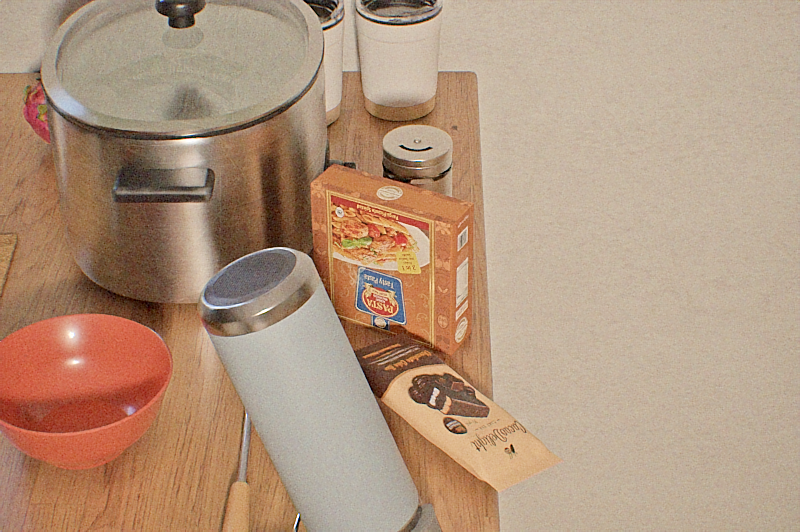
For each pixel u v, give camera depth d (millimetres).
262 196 1393
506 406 2068
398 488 1122
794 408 2069
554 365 2032
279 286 1042
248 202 1387
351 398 1085
